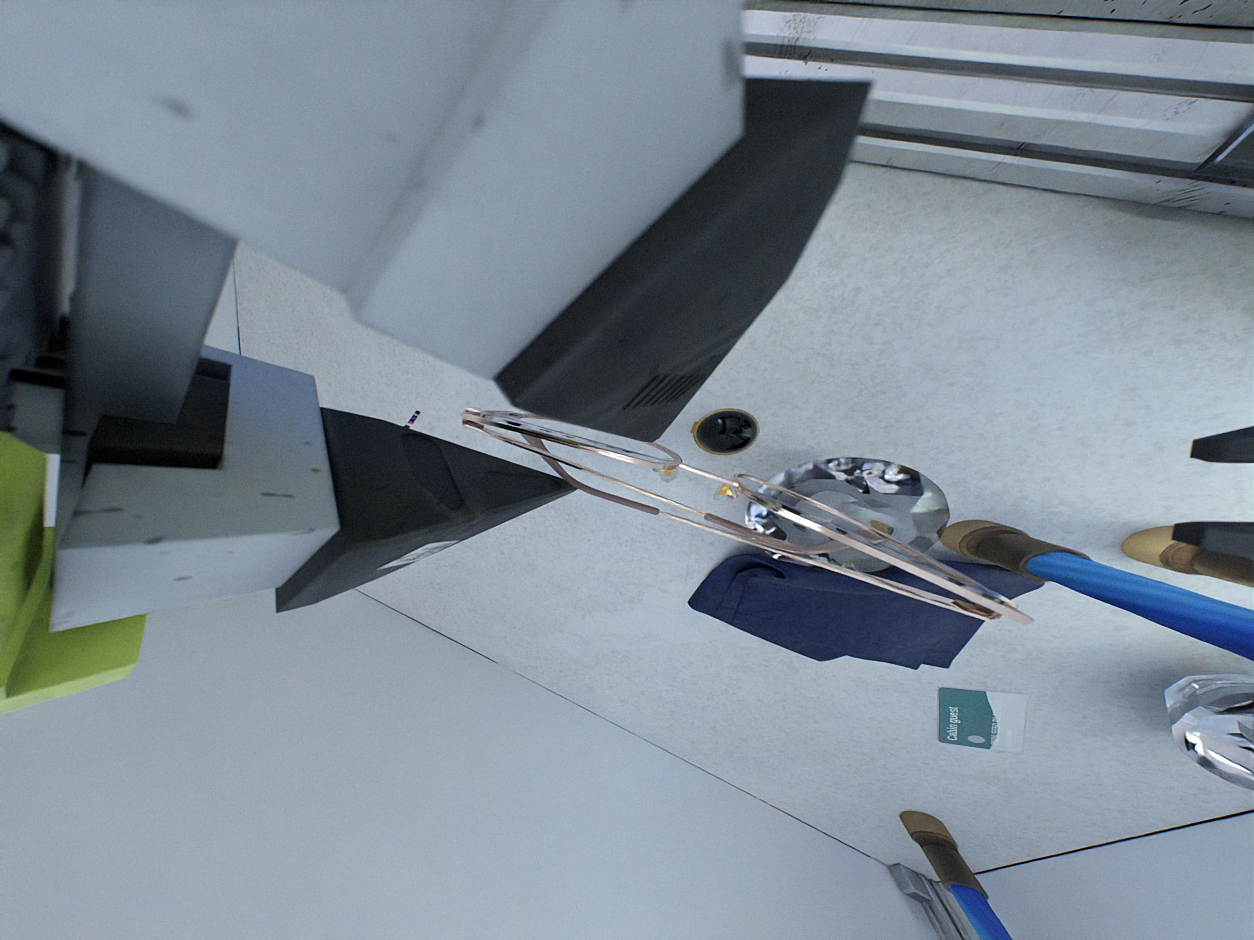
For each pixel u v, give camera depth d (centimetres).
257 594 34.5
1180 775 18.8
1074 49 10.1
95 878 16.2
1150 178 11.5
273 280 26.7
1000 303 14.5
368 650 32.4
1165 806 19.6
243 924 16.3
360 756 24.1
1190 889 18.5
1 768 18.5
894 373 16.4
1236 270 12.3
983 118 11.3
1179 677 17.2
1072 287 13.6
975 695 20.7
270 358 30.0
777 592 21.6
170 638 27.8
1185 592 10.3
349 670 29.9
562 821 24.2
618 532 24.9
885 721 23.4
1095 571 12.2
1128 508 15.5
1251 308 12.5
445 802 23.1
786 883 24.8
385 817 21.5
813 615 21.4
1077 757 20.2
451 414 25.9
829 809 28.0
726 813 28.2
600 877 21.9
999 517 17.2
